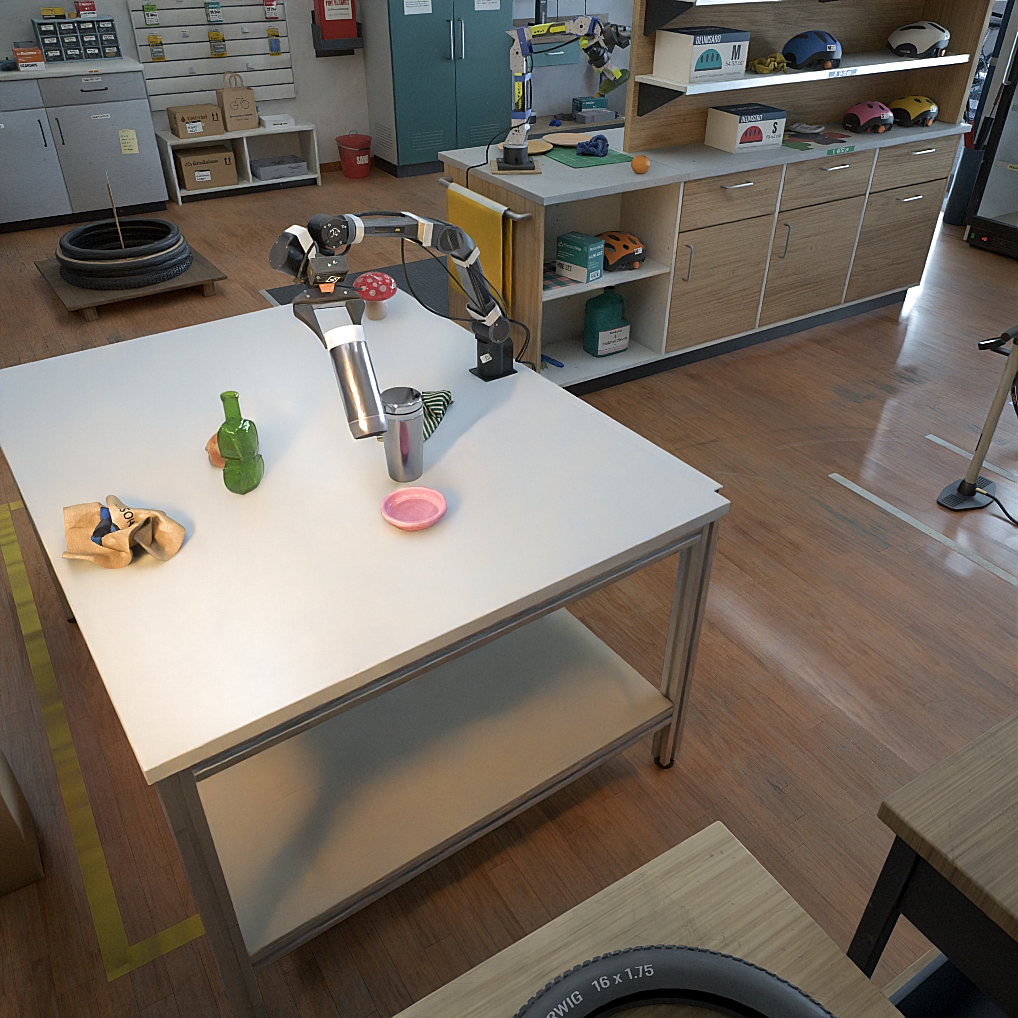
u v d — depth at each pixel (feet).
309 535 5.239
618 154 11.749
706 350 13.144
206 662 4.359
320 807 5.731
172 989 5.524
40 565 9.047
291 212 19.418
